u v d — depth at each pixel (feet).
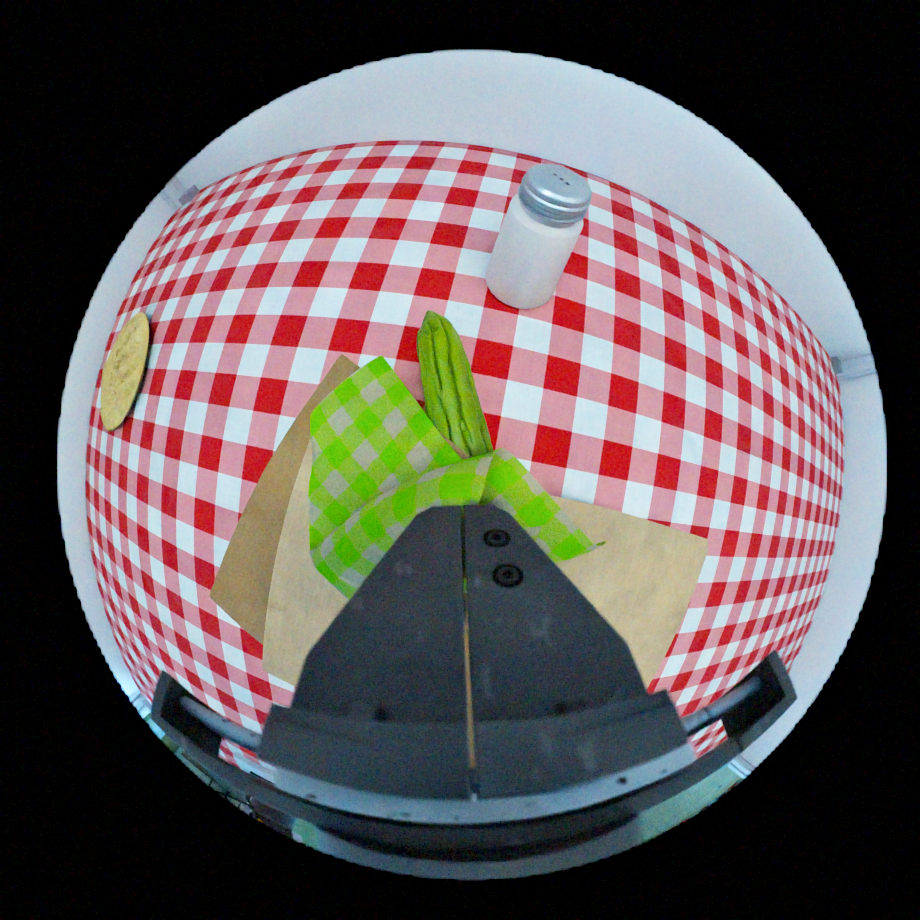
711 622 0.757
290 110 0.330
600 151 0.602
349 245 0.668
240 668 0.634
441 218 0.688
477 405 0.597
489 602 0.212
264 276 0.647
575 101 0.387
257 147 0.498
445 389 0.568
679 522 0.739
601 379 0.720
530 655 0.170
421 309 0.684
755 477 0.771
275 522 0.650
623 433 0.724
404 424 0.608
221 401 0.640
